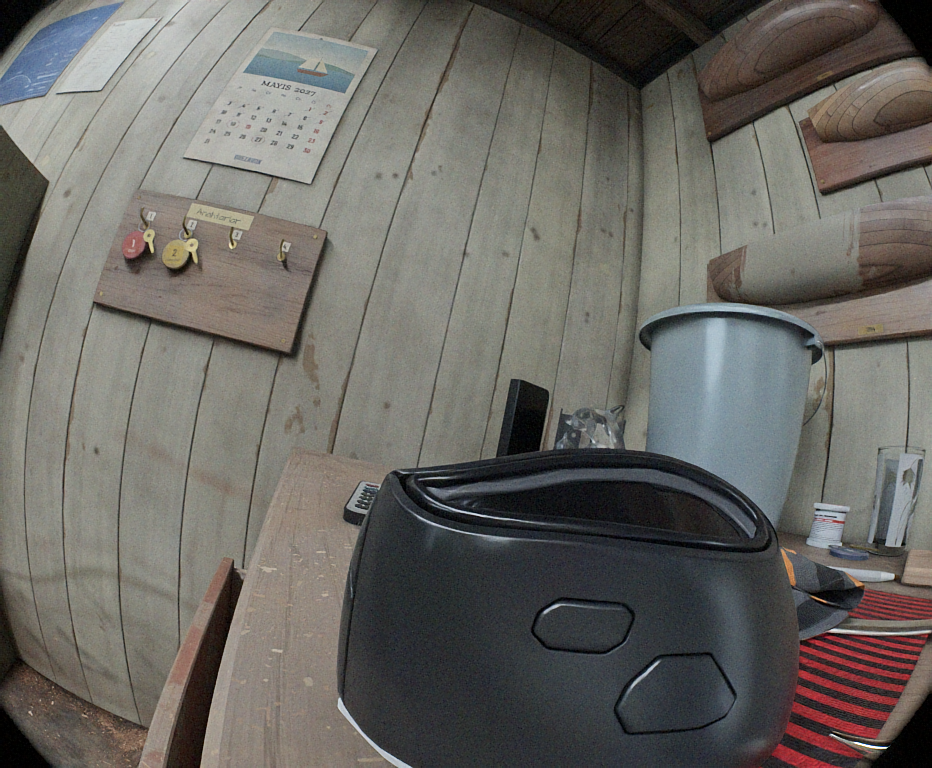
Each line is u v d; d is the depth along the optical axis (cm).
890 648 6.7
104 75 51.8
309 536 19.5
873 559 25.4
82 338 55.3
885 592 13.9
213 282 64.5
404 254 79.4
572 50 101.6
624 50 105.0
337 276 74.6
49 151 48.3
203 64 63.1
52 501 50.1
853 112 34.6
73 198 53.1
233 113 66.3
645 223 102.3
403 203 79.7
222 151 65.8
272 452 68.9
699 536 5.7
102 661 48.9
